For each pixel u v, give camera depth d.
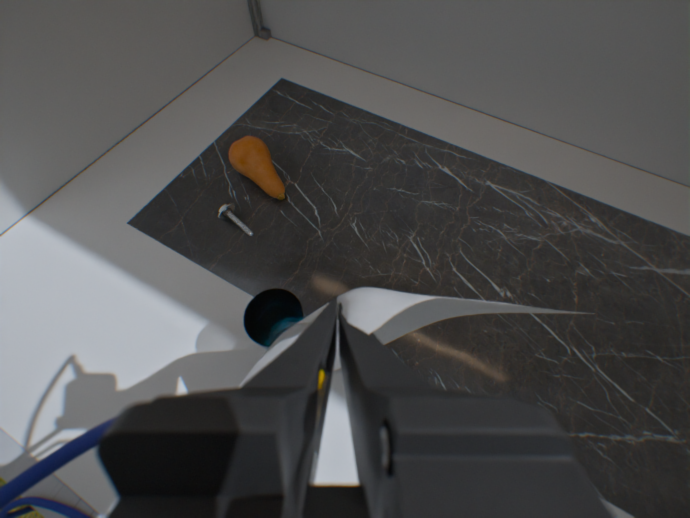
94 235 0.458
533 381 0.379
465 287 0.435
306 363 0.078
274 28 0.700
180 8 0.539
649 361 0.394
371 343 0.088
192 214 0.480
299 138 0.566
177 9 0.535
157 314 0.405
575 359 0.393
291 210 0.489
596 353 0.397
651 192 0.530
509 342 0.400
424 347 0.394
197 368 0.375
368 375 0.073
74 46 0.432
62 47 0.421
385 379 0.071
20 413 0.348
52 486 0.320
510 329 0.409
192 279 0.430
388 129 0.584
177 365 0.376
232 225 0.473
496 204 0.507
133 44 0.498
